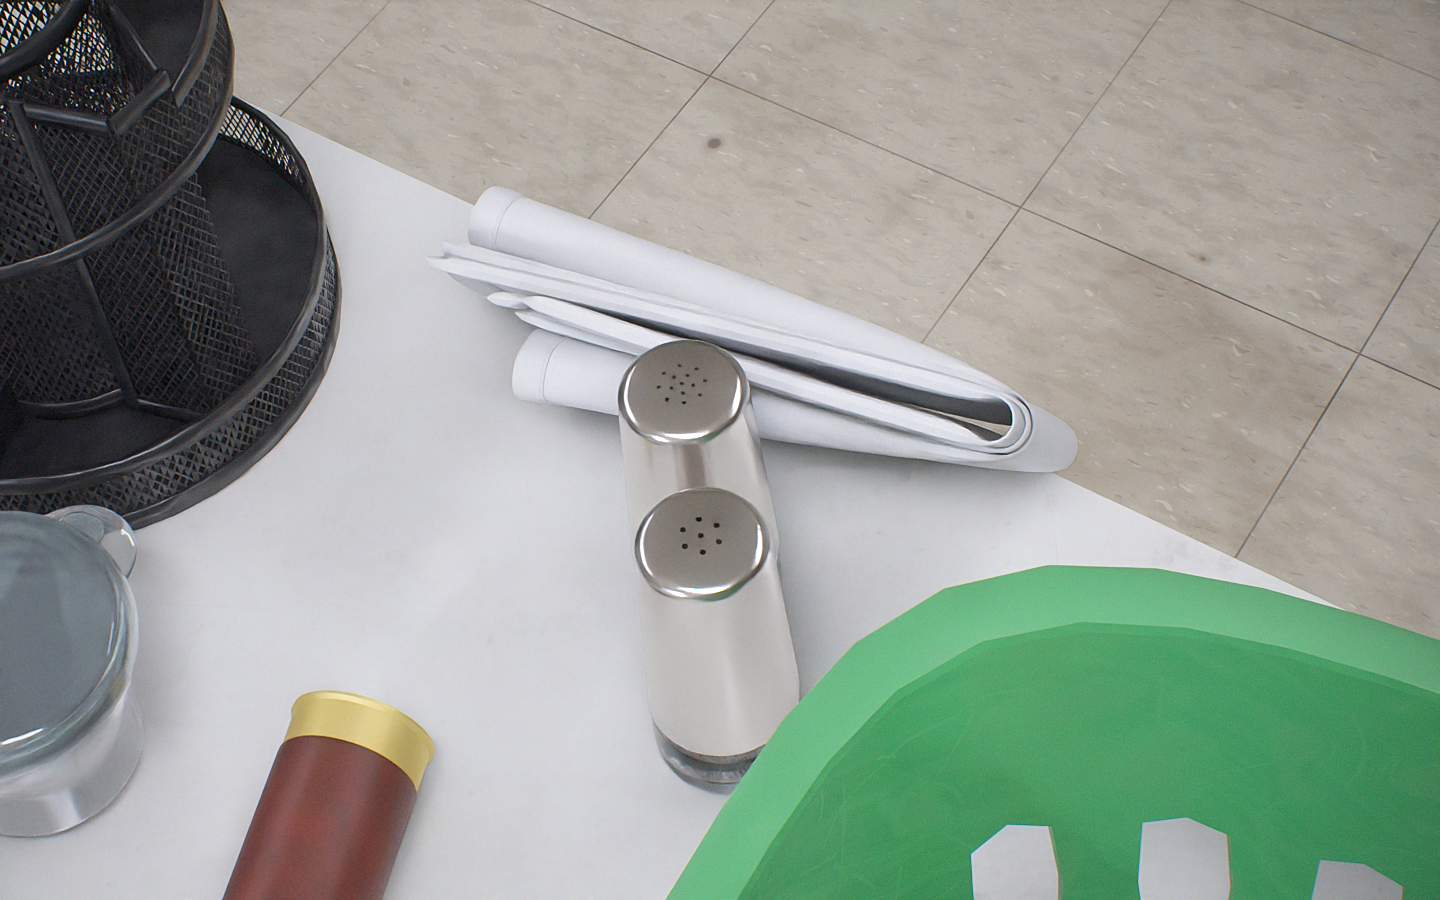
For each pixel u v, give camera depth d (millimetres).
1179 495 2015
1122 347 2102
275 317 1114
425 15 2393
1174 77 2267
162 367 1095
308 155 1182
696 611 879
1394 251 2134
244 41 2396
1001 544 1027
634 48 2344
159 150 1032
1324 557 1970
